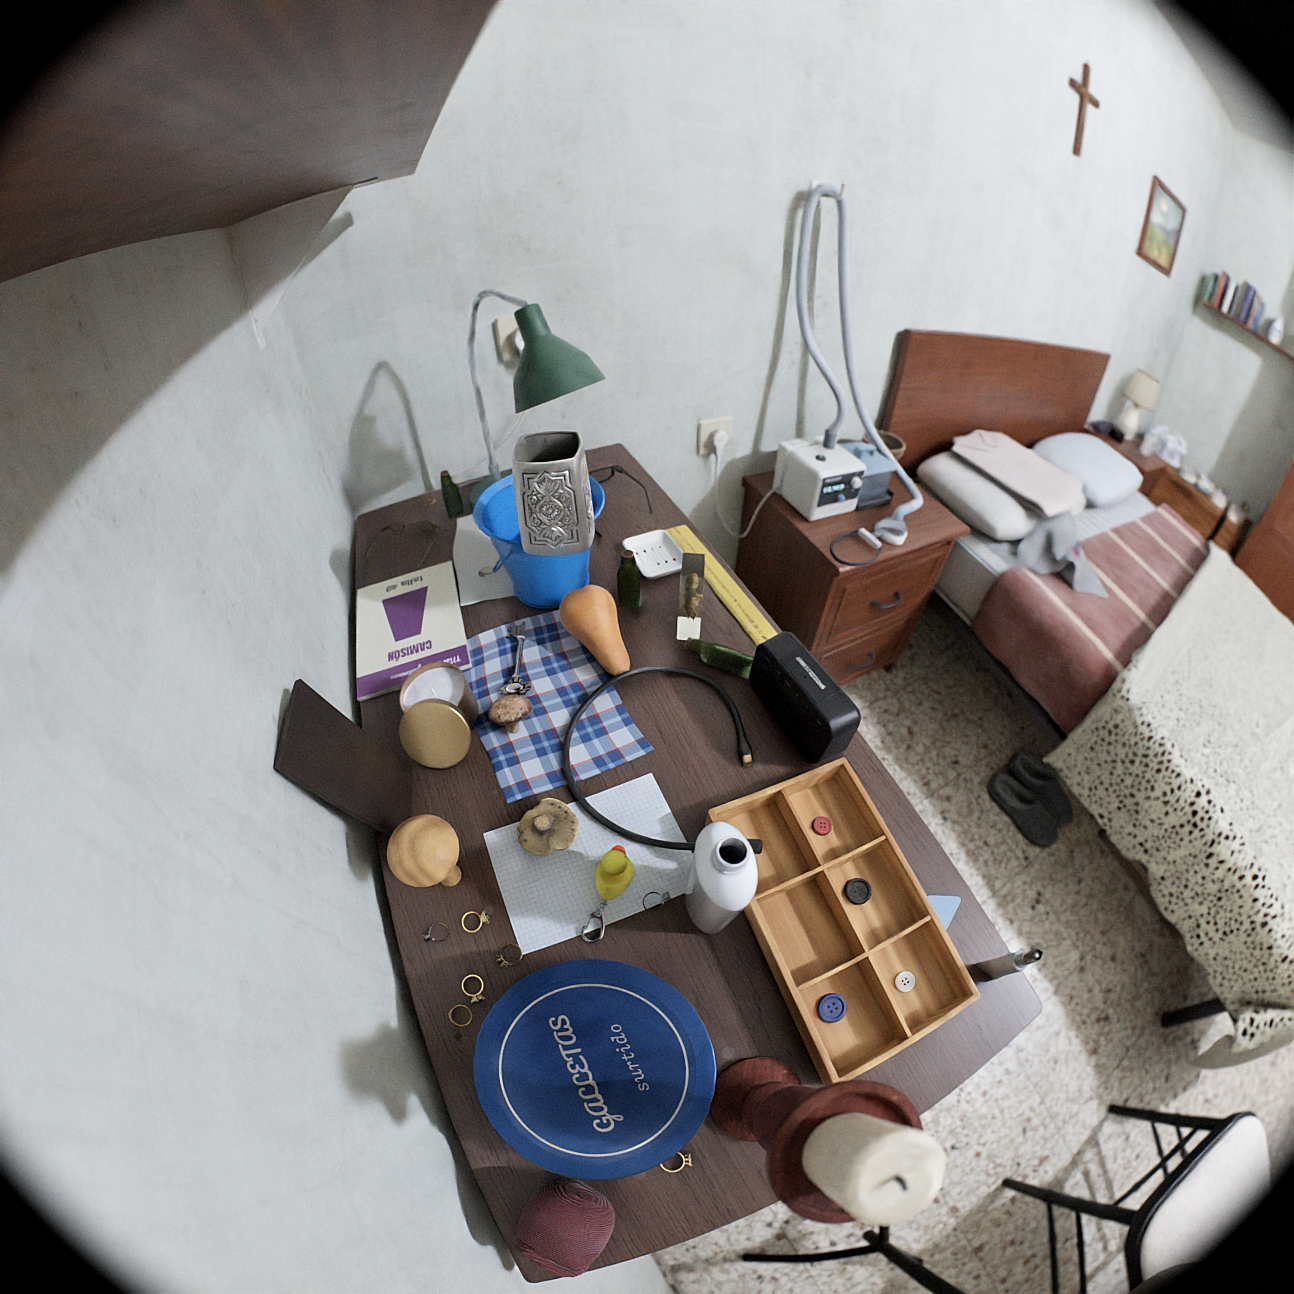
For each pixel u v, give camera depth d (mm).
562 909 430
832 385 975
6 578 109
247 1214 87
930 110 639
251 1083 151
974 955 374
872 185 770
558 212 667
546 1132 256
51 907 94
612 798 504
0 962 58
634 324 870
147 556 230
